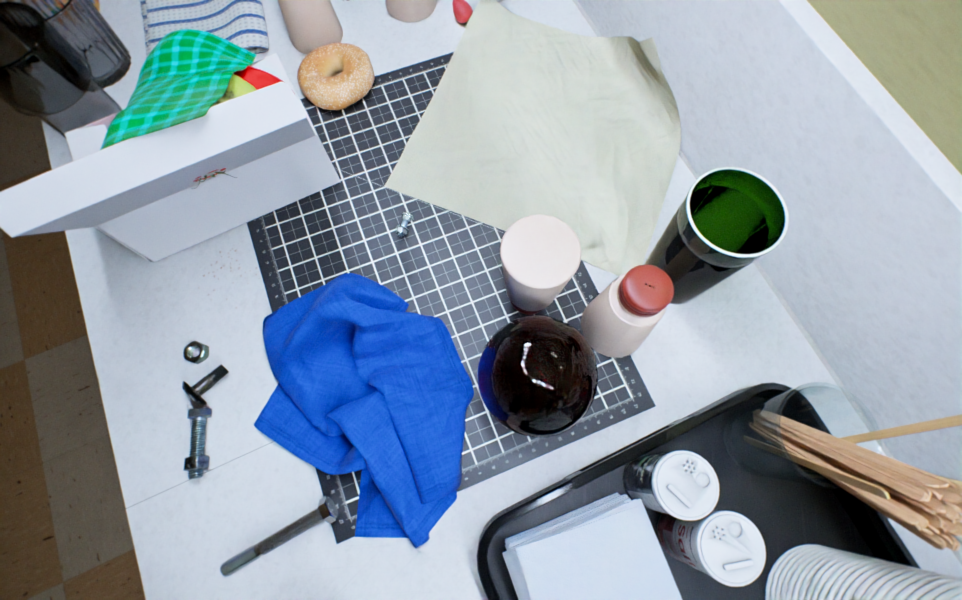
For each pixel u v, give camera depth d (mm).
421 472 401
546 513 412
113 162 311
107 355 457
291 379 429
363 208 505
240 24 564
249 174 443
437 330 455
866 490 262
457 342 461
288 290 476
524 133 536
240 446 432
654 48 481
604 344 436
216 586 398
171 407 443
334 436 431
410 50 575
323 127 536
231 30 565
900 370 389
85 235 496
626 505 376
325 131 535
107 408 442
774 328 471
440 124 537
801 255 435
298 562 404
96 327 466
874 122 329
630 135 539
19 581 1198
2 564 1209
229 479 424
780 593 379
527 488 424
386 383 419
